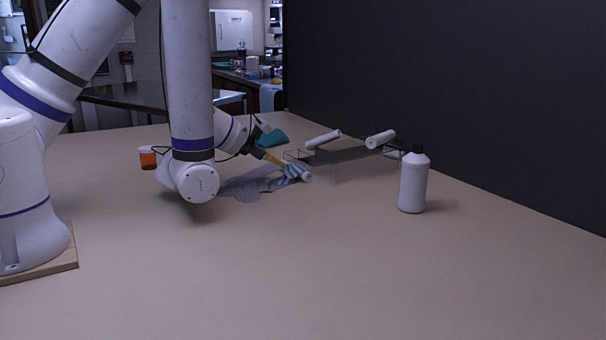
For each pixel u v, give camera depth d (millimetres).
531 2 1051
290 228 1018
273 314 725
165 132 1818
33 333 676
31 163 799
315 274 839
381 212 1108
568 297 783
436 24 1312
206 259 884
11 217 785
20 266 799
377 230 1015
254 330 688
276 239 967
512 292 794
